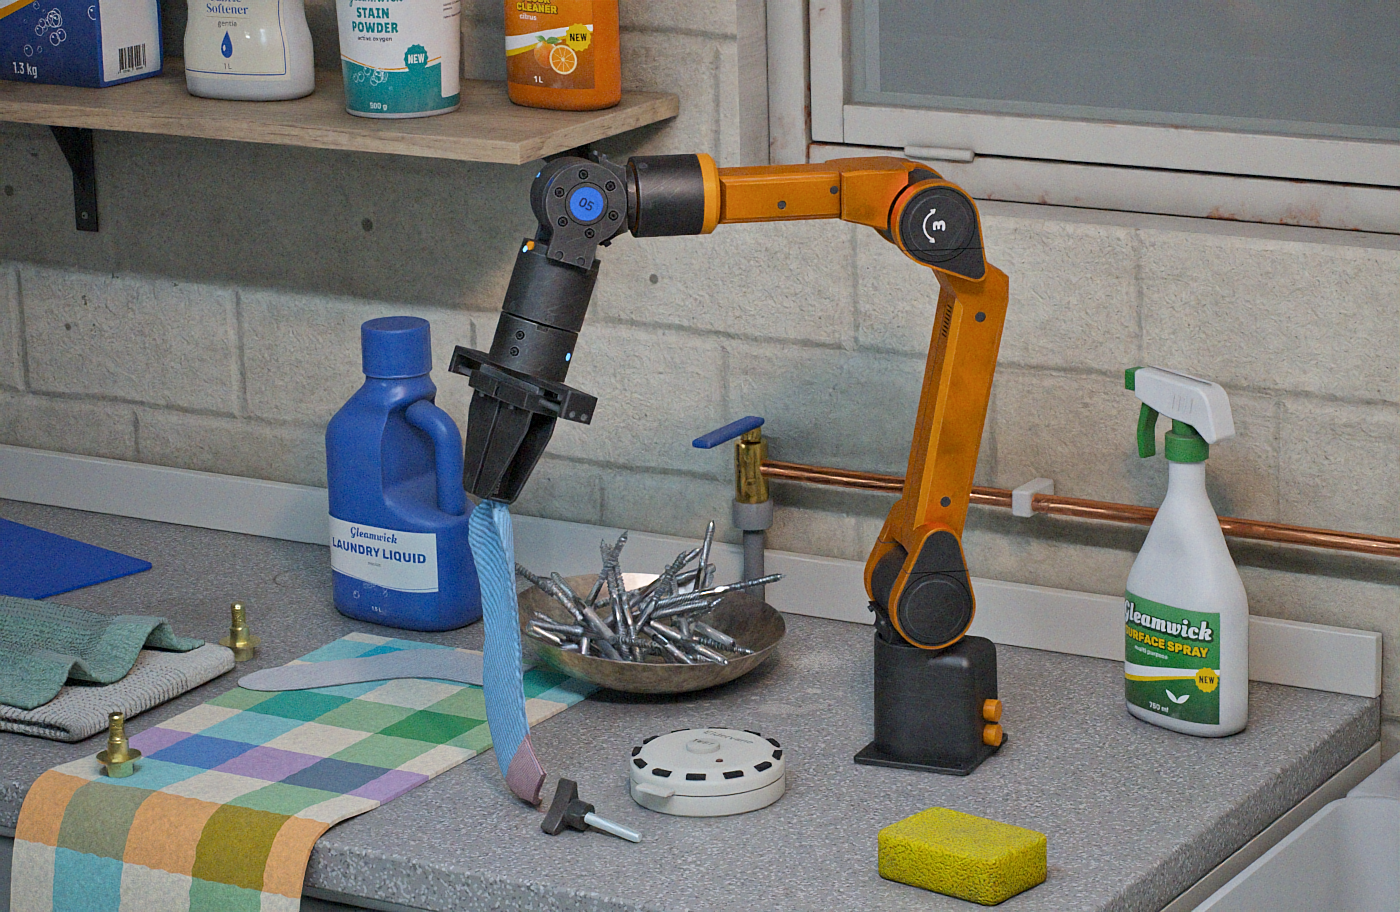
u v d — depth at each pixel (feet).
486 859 9.268
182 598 11.353
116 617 10.570
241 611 10.752
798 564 10.997
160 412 12.099
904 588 9.647
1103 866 9.114
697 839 9.356
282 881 9.412
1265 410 10.229
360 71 10.619
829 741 10.004
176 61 11.656
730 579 11.123
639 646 10.272
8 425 12.423
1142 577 9.989
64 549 11.832
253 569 11.614
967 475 9.677
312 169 11.594
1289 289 10.117
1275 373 10.191
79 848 9.703
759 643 10.578
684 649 10.359
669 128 10.943
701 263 10.992
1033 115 10.603
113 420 12.201
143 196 11.937
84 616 10.646
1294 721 10.053
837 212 9.463
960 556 9.656
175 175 11.856
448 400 11.539
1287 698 10.228
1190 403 9.804
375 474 10.918
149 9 11.342
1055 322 10.477
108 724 9.838
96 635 10.566
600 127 10.571
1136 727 10.042
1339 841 9.864
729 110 10.832
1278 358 10.177
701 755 9.583
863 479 10.720
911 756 9.808
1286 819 9.773
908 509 9.751
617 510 11.327
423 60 10.593
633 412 11.221
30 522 12.169
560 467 11.393
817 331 10.854
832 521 10.971
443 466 10.892
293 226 11.677
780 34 10.868
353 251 11.588
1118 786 9.627
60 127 11.904
